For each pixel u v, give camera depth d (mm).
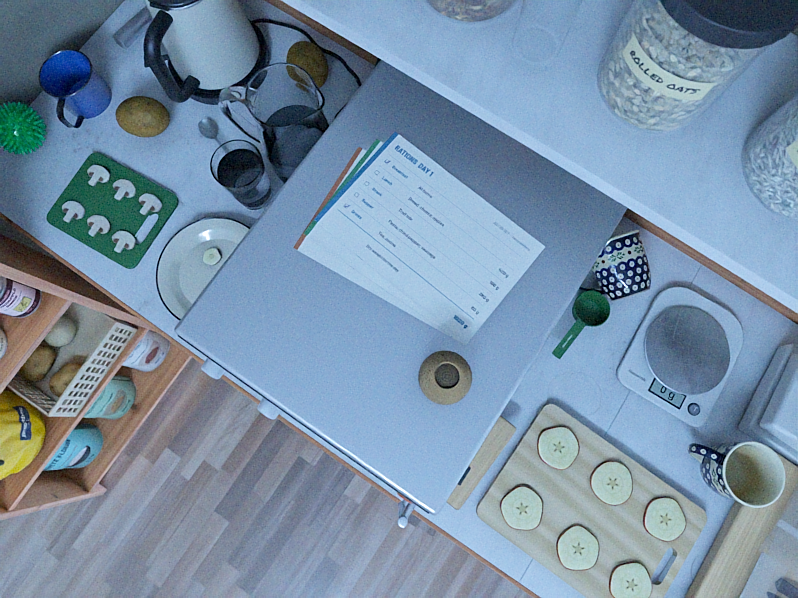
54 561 1675
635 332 917
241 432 1762
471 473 832
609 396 894
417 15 527
